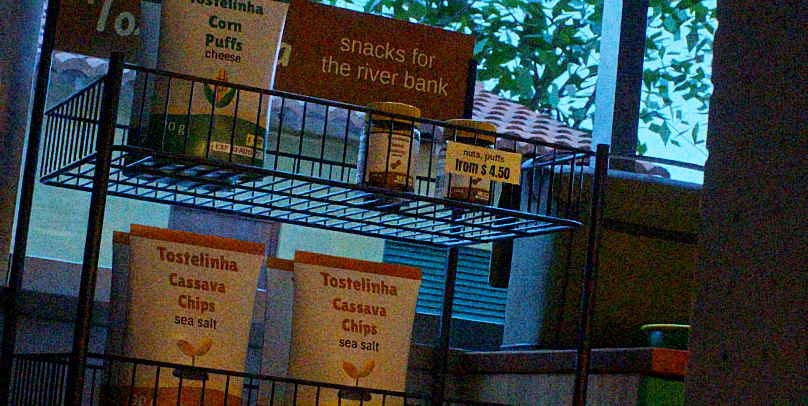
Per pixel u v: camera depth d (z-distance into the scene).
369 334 1.749
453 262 2.078
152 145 1.692
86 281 1.566
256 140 1.649
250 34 1.729
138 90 1.792
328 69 2.038
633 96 2.297
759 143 0.640
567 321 1.953
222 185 1.747
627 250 1.971
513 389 1.973
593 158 2.312
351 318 1.748
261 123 1.724
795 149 0.619
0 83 1.915
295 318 1.742
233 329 1.686
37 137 1.891
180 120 1.690
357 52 2.054
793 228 0.613
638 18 2.310
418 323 2.148
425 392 2.090
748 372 0.625
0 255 1.950
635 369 1.733
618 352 1.767
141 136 1.781
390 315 1.767
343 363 1.732
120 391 1.652
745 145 0.670
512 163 1.753
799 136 0.618
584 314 1.769
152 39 1.799
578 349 1.766
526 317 1.989
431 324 2.155
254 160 1.648
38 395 1.905
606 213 1.970
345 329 1.742
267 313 1.833
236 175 1.698
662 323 1.977
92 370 1.931
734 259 0.644
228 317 1.685
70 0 1.921
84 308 1.563
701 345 0.655
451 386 2.104
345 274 1.767
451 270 2.076
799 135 0.618
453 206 1.729
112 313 1.741
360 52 2.056
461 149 1.732
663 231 1.990
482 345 2.181
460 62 2.107
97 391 1.932
